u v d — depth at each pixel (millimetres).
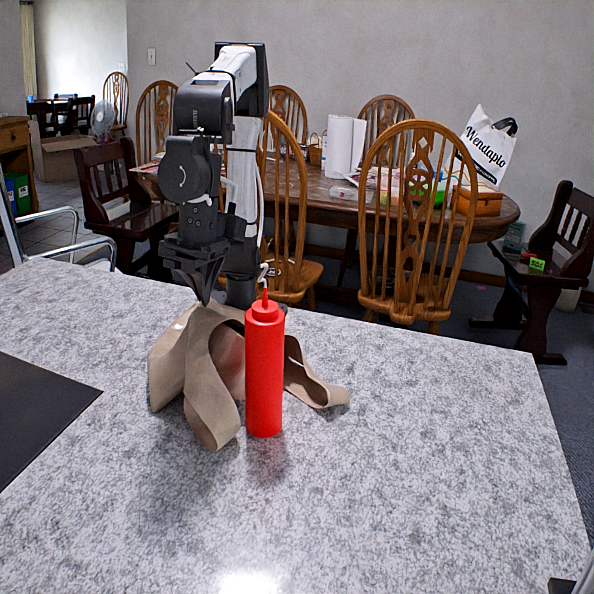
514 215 2084
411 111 3058
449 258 3421
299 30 3150
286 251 1868
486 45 2869
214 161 615
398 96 3133
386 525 528
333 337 898
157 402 667
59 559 449
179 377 661
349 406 719
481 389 773
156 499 537
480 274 3386
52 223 4038
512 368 833
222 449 621
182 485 560
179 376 661
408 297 1926
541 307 2354
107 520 502
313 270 2191
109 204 4624
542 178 3052
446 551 497
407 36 2984
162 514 519
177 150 541
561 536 510
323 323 943
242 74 726
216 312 693
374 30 3025
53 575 431
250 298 943
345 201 2043
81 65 6535
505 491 576
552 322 2923
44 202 4612
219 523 516
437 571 475
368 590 454
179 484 561
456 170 2294
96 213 2501
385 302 1939
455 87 3014
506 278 2705
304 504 550
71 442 602
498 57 2874
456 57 2947
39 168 5394
